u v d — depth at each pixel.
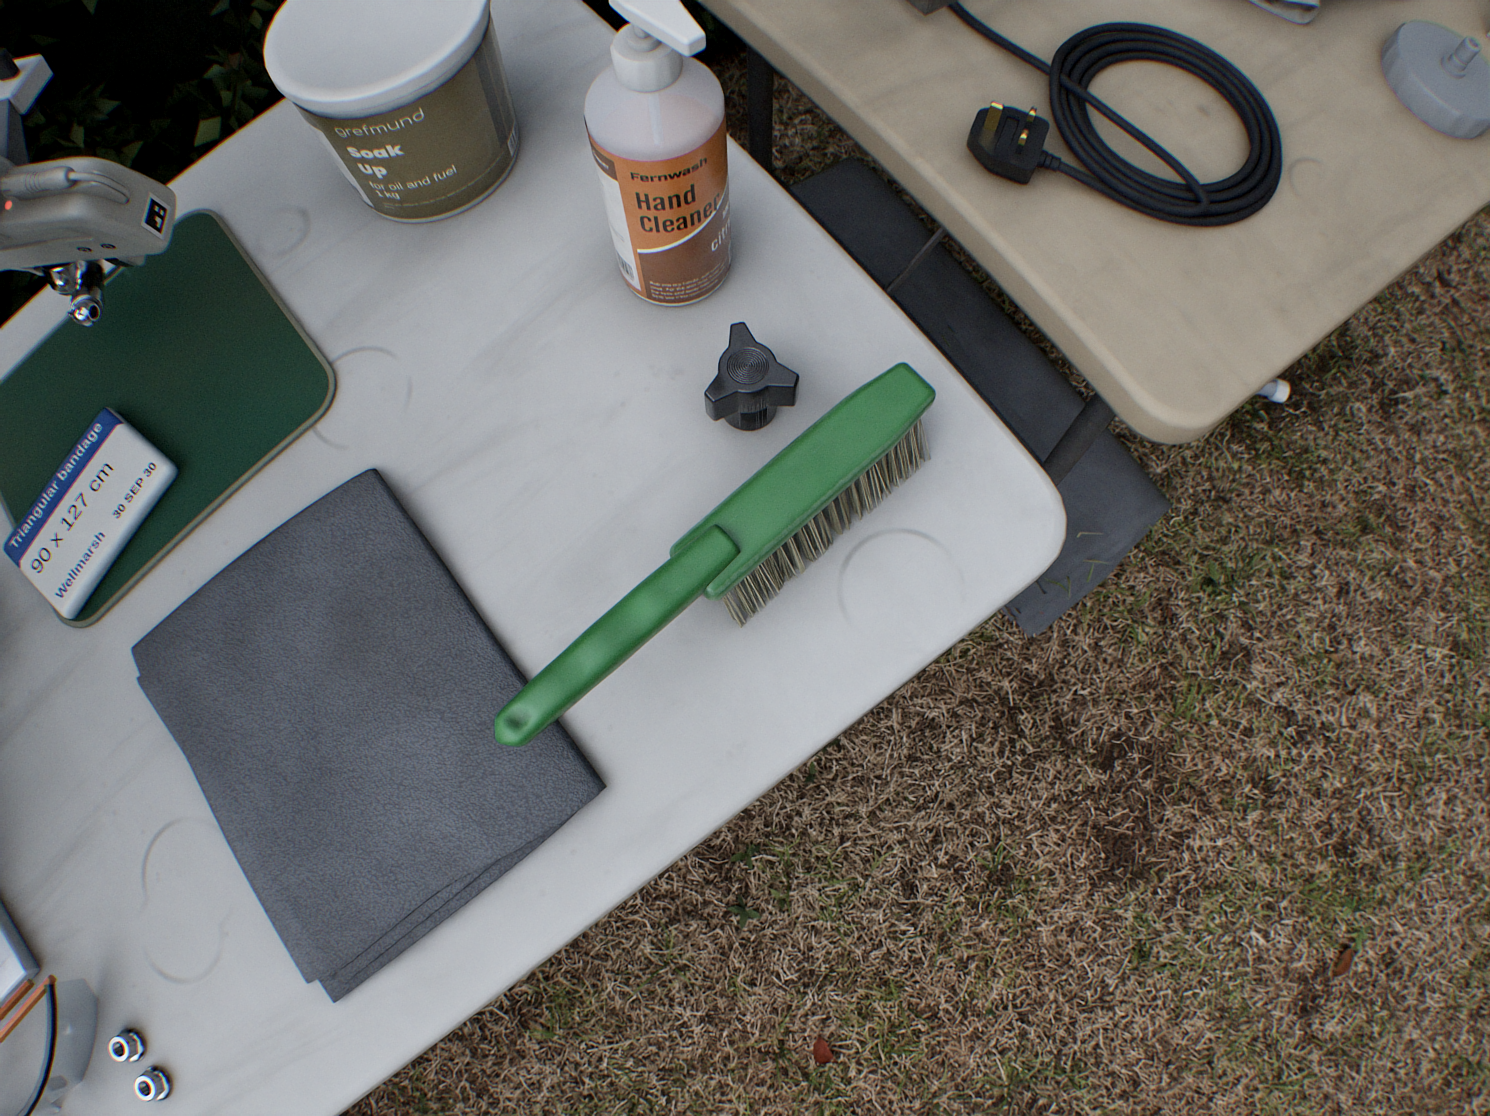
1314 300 0.550
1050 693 1.267
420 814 0.494
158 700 0.502
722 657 0.519
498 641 0.515
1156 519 1.289
